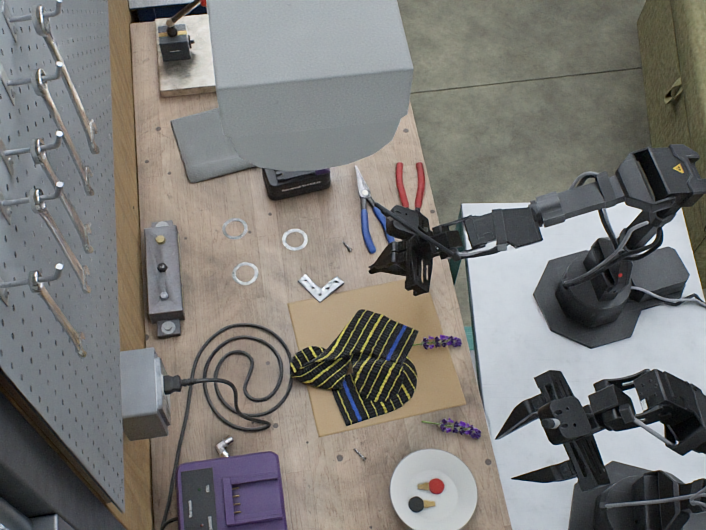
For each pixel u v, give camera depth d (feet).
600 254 5.462
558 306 5.768
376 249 5.460
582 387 5.531
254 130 1.366
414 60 10.066
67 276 3.032
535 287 5.867
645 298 5.754
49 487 2.765
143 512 4.413
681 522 4.583
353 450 4.846
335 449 4.848
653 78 9.528
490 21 10.364
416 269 4.782
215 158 5.743
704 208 7.716
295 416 4.936
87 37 4.053
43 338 2.616
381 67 1.294
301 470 4.790
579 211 4.604
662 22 9.366
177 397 4.983
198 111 5.962
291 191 5.569
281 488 4.547
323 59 1.300
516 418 3.693
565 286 5.575
